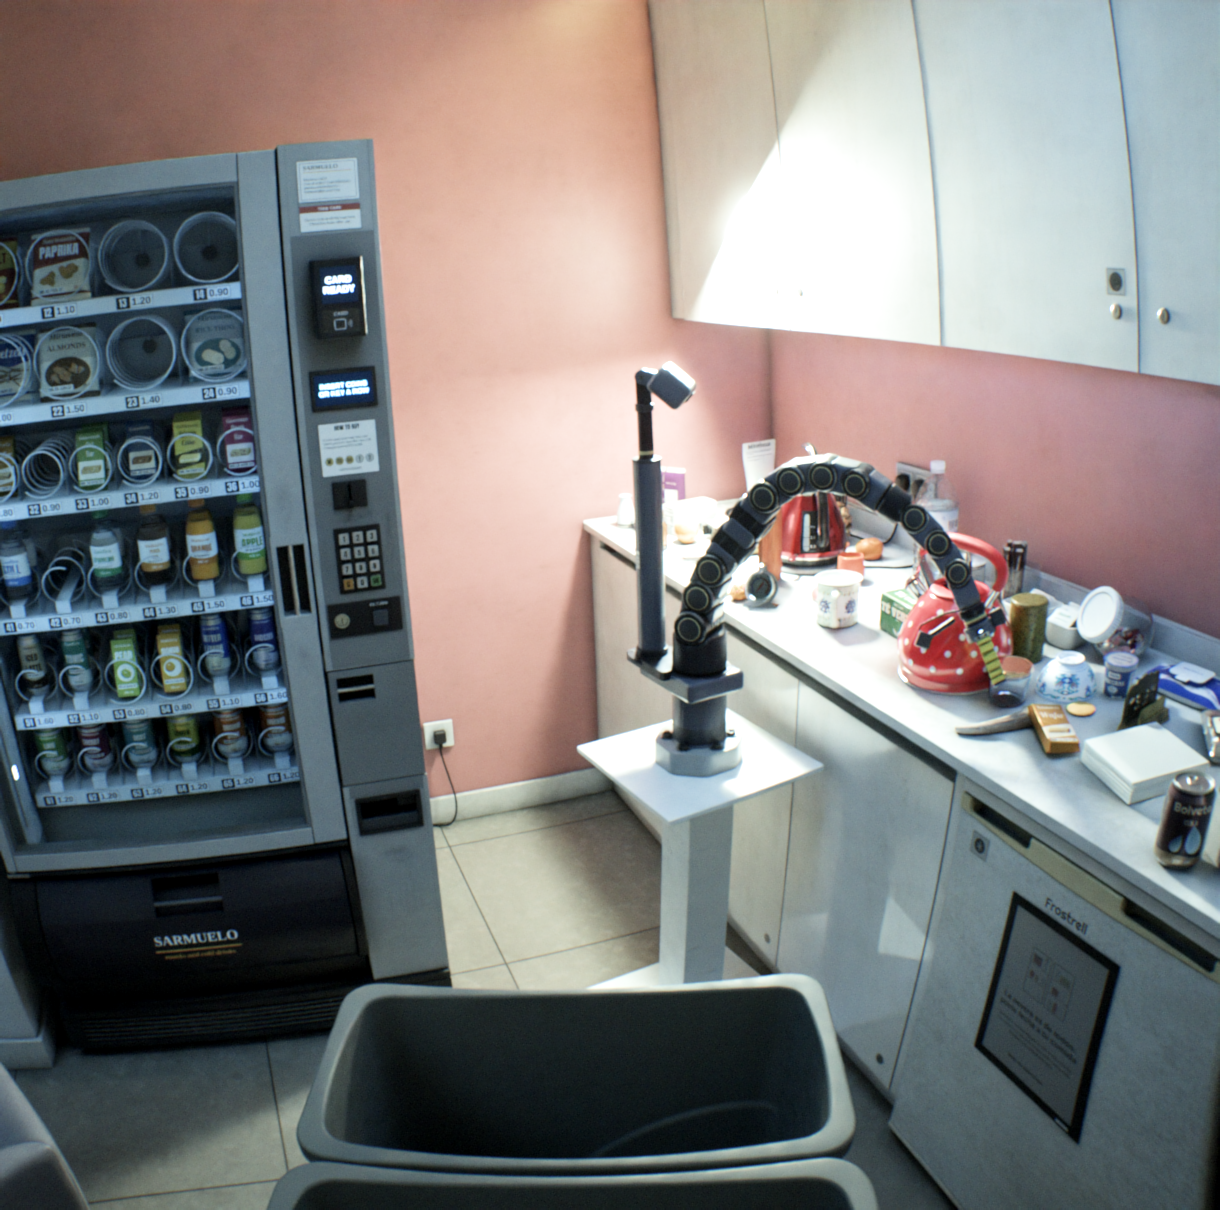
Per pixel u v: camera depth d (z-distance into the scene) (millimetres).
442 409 2759
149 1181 1493
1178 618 1526
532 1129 1002
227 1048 1924
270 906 1833
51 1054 1811
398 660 1884
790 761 1766
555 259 2772
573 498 2901
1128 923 980
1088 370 1728
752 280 2396
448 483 2797
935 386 2235
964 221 1613
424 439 2759
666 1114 980
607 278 2820
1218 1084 862
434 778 2934
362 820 1922
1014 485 1993
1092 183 1287
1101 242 1294
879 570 2257
